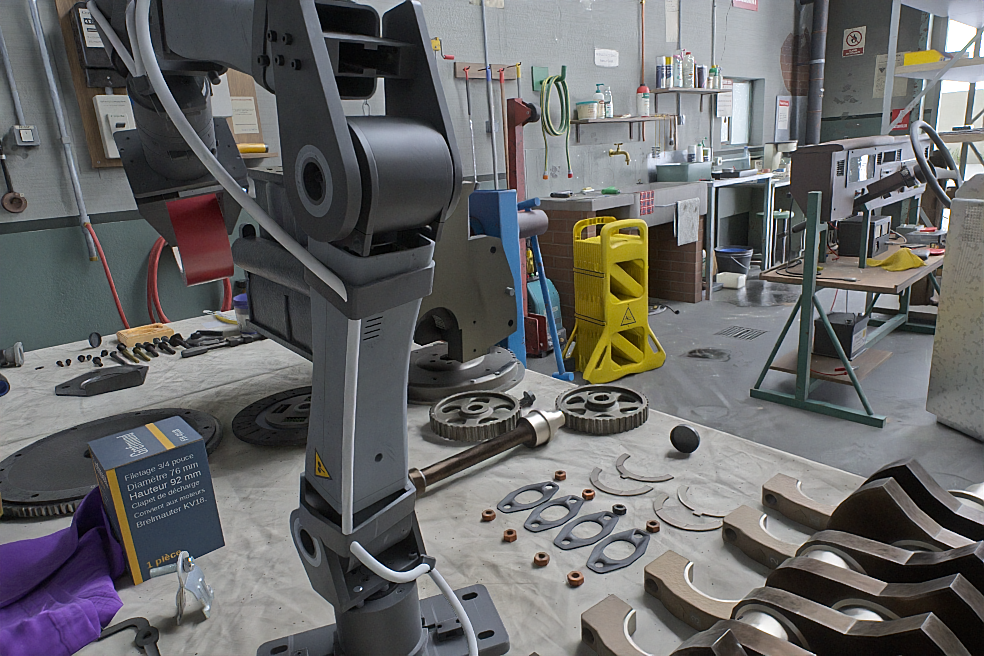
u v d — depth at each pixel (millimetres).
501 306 1000
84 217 2273
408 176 327
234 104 2598
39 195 2212
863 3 6087
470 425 828
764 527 598
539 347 3296
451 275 905
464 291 932
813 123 6146
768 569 554
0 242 2157
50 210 2240
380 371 402
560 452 792
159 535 598
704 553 581
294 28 303
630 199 3712
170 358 1316
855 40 6204
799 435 2443
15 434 967
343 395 389
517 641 492
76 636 494
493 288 976
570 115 4040
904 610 370
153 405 1053
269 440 840
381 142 318
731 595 525
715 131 5306
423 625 502
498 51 3550
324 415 403
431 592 554
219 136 614
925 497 470
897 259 2644
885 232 2998
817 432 2457
